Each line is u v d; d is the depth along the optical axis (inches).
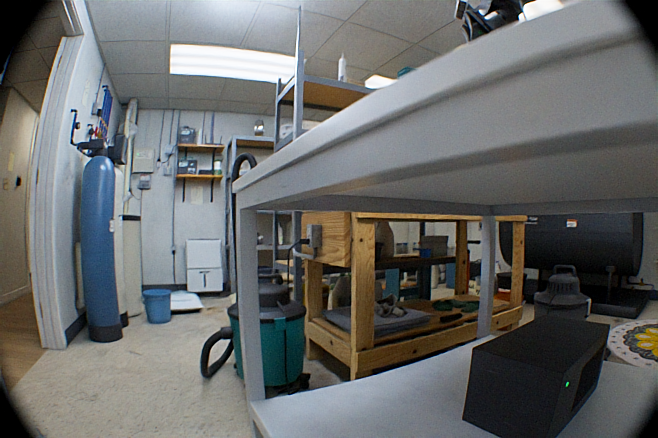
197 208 141.39
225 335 51.79
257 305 33.61
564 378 18.99
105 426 32.22
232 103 136.01
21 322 62.12
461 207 48.63
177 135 135.03
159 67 92.38
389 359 52.34
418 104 9.62
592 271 90.55
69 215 67.23
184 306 101.31
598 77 4.62
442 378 38.12
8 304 74.37
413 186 30.15
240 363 51.85
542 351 23.80
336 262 53.29
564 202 39.55
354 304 50.46
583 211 36.68
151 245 131.54
